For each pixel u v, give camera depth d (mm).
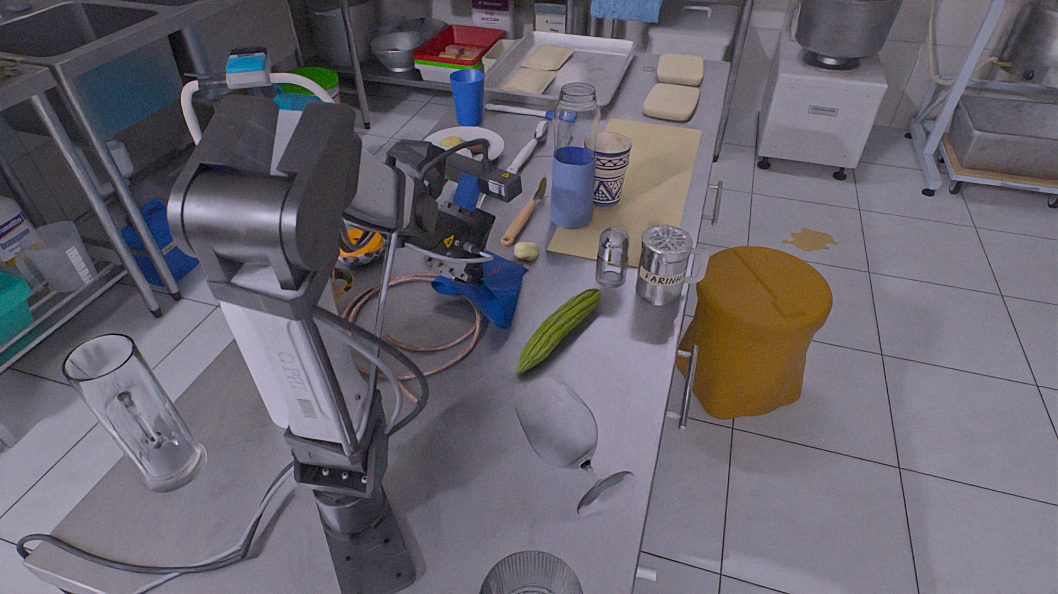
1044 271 2360
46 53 2034
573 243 1029
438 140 1282
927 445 1770
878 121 3272
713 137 1317
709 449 1761
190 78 2207
